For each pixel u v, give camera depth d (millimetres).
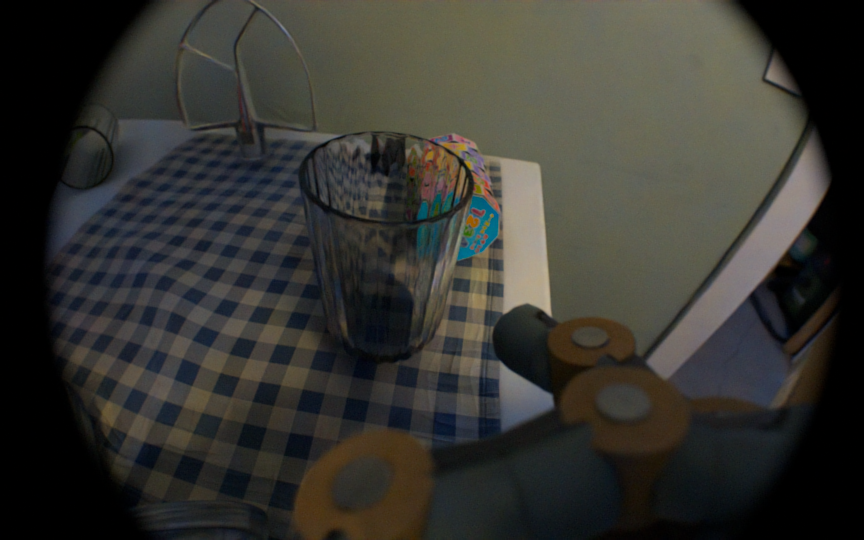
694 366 1350
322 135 381
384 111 484
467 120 474
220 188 293
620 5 349
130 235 237
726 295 581
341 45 430
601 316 697
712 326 640
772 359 1389
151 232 243
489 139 488
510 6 371
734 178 455
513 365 73
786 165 422
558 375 61
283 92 485
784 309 1625
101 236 238
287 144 356
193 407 158
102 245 231
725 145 428
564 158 488
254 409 161
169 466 136
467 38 403
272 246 244
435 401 171
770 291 1718
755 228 483
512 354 72
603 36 375
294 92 483
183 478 134
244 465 142
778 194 438
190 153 331
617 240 566
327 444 153
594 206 531
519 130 472
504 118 464
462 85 443
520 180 338
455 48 413
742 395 1257
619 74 399
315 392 170
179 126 387
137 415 150
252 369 176
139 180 290
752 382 1302
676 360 729
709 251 546
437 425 163
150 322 185
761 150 419
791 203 441
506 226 283
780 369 1351
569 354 59
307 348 188
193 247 237
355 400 169
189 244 239
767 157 423
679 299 630
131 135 369
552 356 61
